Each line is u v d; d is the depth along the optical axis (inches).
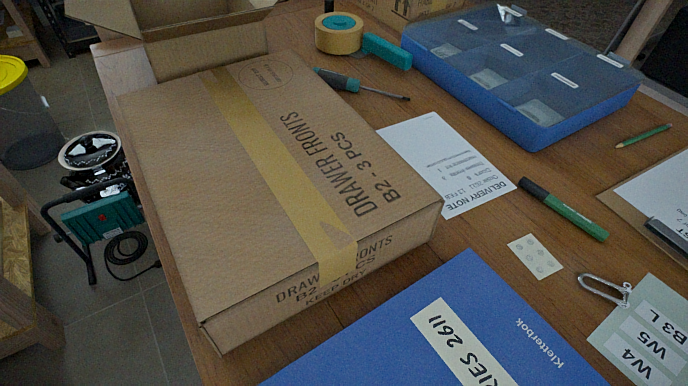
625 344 16.79
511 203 22.25
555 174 23.91
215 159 19.07
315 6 39.69
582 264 19.57
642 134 26.37
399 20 35.32
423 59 30.43
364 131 20.82
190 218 16.58
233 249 15.58
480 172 23.84
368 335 15.59
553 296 18.32
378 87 29.89
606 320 17.54
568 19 108.25
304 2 40.25
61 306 48.02
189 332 16.74
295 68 24.94
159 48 24.15
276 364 15.94
